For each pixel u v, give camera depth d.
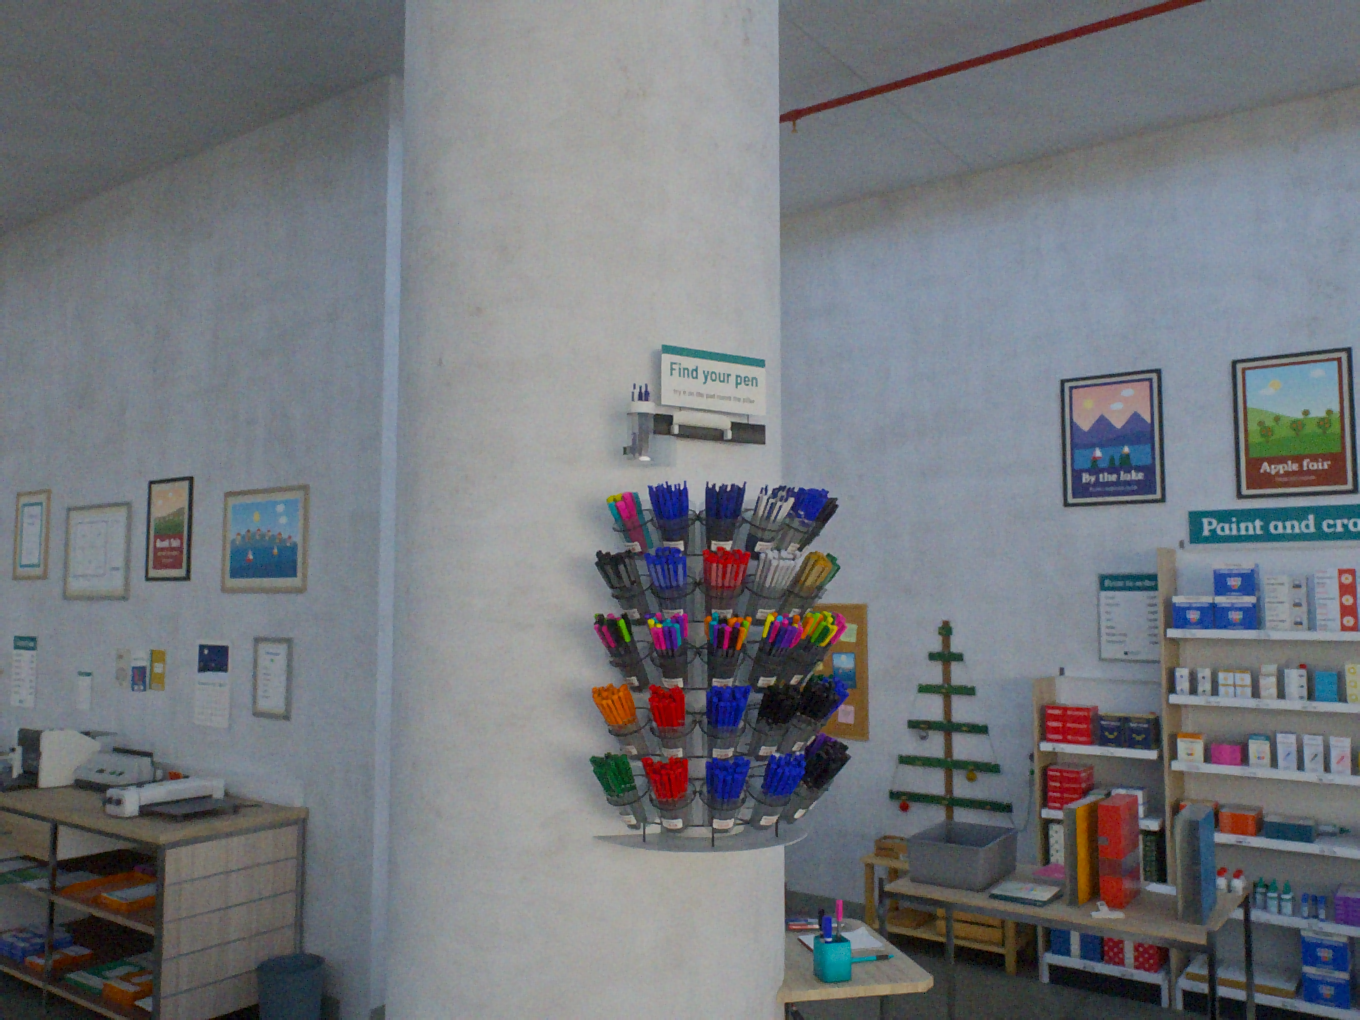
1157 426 5.562
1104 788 5.419
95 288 6.513
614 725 2.039
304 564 5.145
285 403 5.340
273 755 5.219
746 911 2.299
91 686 6.237
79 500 6.465
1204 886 3.477
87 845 5.154
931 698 6.179
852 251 6.648
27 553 6.784
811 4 4.443
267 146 5.567
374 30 4.647
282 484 5.313
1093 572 5.709
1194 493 5.450
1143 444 5.596
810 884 6.545
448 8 2.381
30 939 5.353
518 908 2.148
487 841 2.177
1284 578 4.877
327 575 5.067
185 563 5.748
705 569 2.007
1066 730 5.383
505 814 2.169
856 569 6.500
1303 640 5.097
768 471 2.461
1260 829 4.992
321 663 5.052
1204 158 5.521
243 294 5.608
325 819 4.965
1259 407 5.297
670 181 2.293
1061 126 5.596
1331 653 5.028
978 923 5.772
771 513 2.064
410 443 2.401
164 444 5.958
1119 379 5.685
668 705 1.958
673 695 1.969
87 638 6.309
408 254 2.466
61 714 6.430
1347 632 4.708
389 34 4.680
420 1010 2.242
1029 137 5.730
